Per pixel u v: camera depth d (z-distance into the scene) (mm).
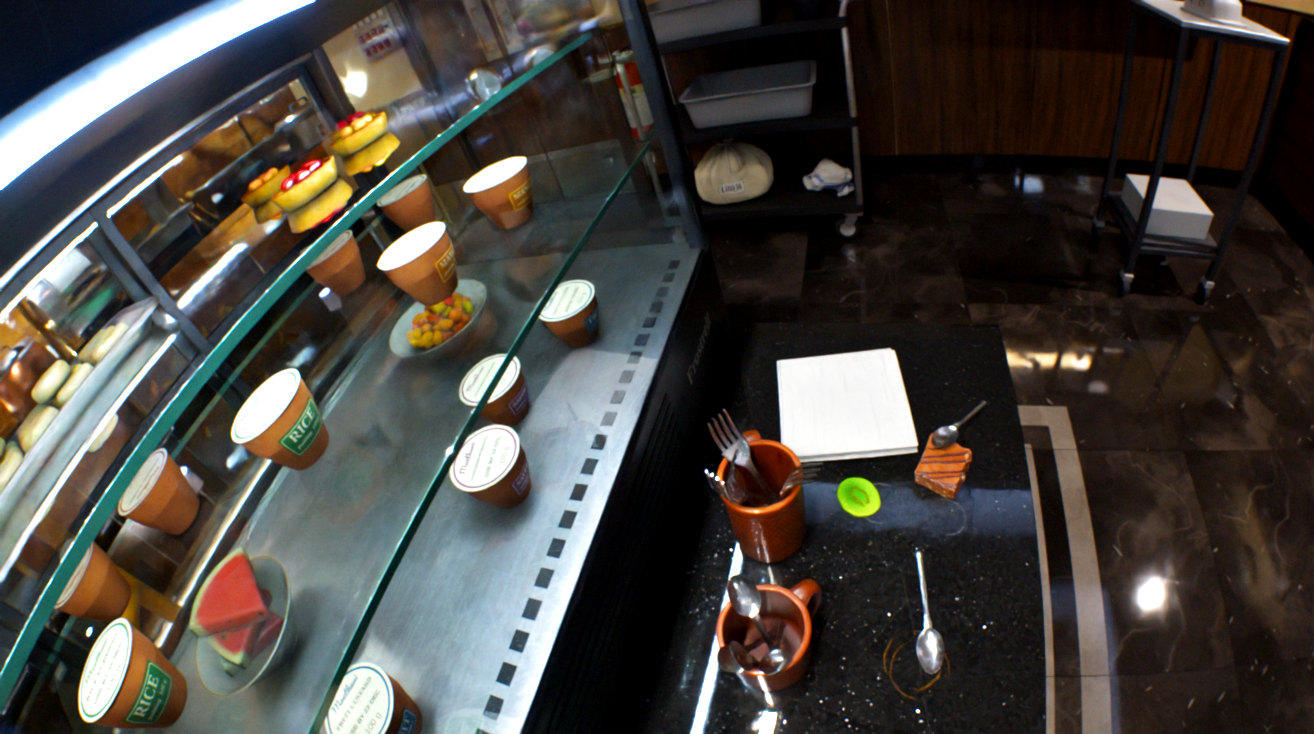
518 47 2365
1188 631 763
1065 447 1180
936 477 545
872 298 1770
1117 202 1456
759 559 561
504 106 2651
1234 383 1080
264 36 273
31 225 221
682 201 665
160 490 322
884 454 608
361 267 568
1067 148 1904
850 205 1904
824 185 2011
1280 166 1346
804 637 418
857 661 464
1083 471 1118
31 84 77
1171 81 930
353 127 427
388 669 395
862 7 1800
